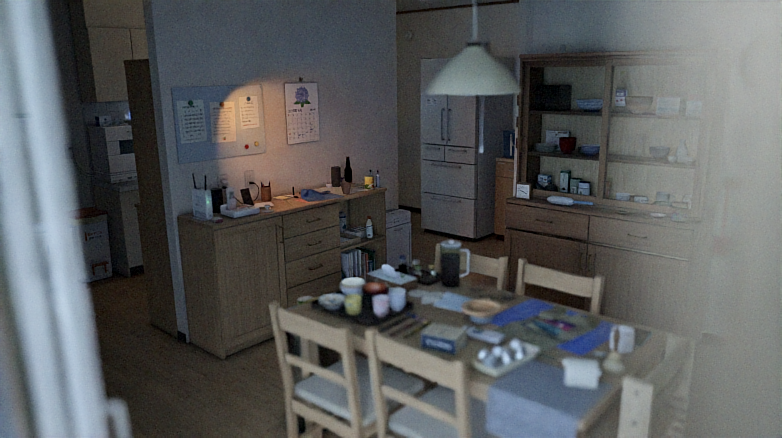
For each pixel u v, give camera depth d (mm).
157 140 3922
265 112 4401
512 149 6359
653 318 3811
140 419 3256
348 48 4918
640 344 2354
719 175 116
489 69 2246
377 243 5033
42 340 982
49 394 1003
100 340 4248
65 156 5520
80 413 1013
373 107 5241
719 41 111
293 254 4223
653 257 3732
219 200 4033
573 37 4290
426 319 2624
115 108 5792
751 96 109
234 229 3823
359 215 5115
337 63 4853
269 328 4160
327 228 4433
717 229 118
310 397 2606
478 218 6547
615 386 2063
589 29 4203
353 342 2598
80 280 966
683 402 129
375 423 2484
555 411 1913
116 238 5595
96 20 5242
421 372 2120
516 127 4735
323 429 3115
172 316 4263
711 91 114
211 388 3574
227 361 3911
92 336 4316
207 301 3927
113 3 5328
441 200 6722
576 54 3939
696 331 124
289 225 4157
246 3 4145
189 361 3918
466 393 2012
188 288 4067
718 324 121
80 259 5389
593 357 2275
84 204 5712
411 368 2150
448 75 2273
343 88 4943
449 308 2761
